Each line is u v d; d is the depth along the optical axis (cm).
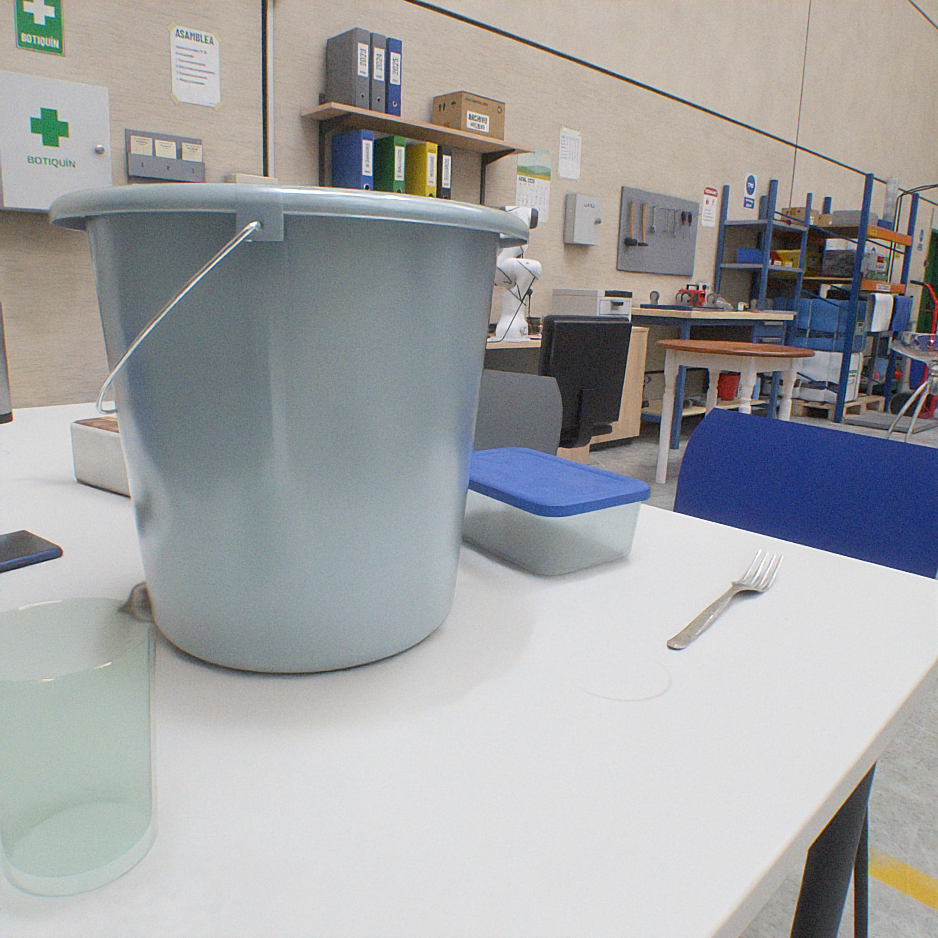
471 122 372.5
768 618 54.0
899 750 162.5
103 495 78.7
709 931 26.6
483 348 46.2
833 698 43.0
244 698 41.0
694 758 37.0
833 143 714.4
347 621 42.6
